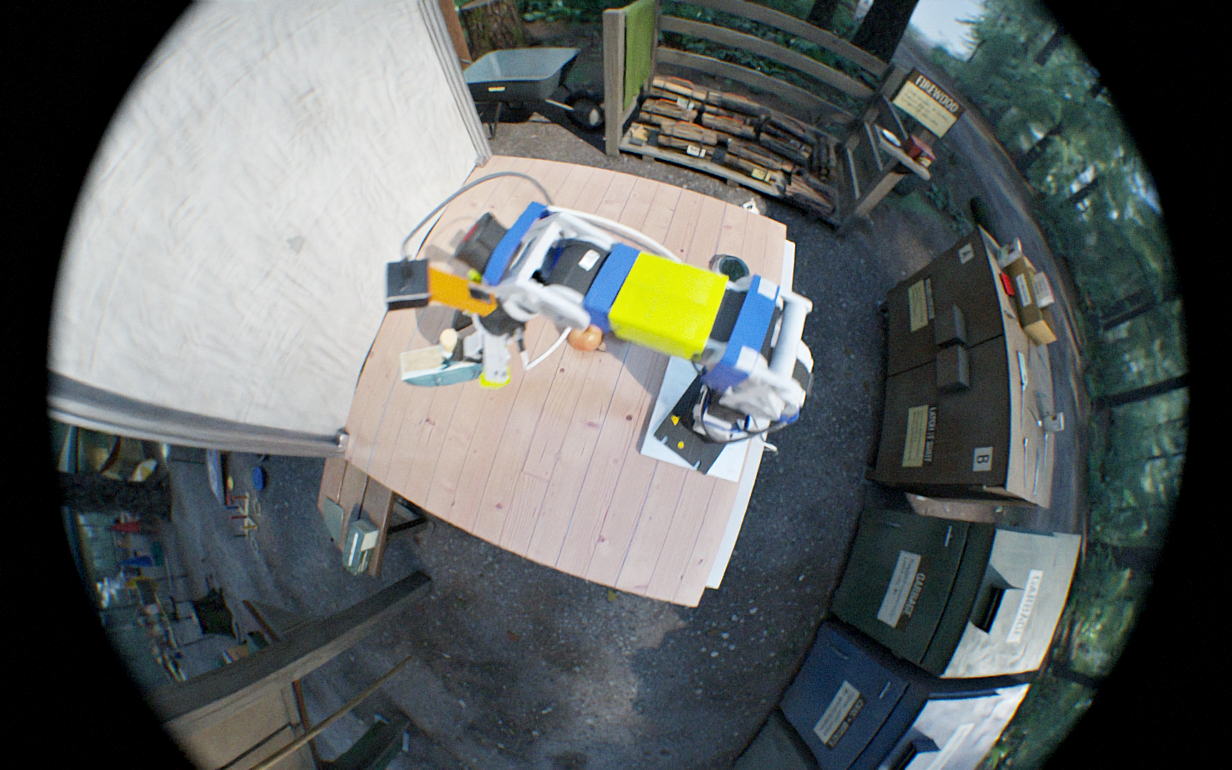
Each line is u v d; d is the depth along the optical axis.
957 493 0.880
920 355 1.179
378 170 0.466
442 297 0.266
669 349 0.254
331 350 0.528
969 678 0.369
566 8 2.516
